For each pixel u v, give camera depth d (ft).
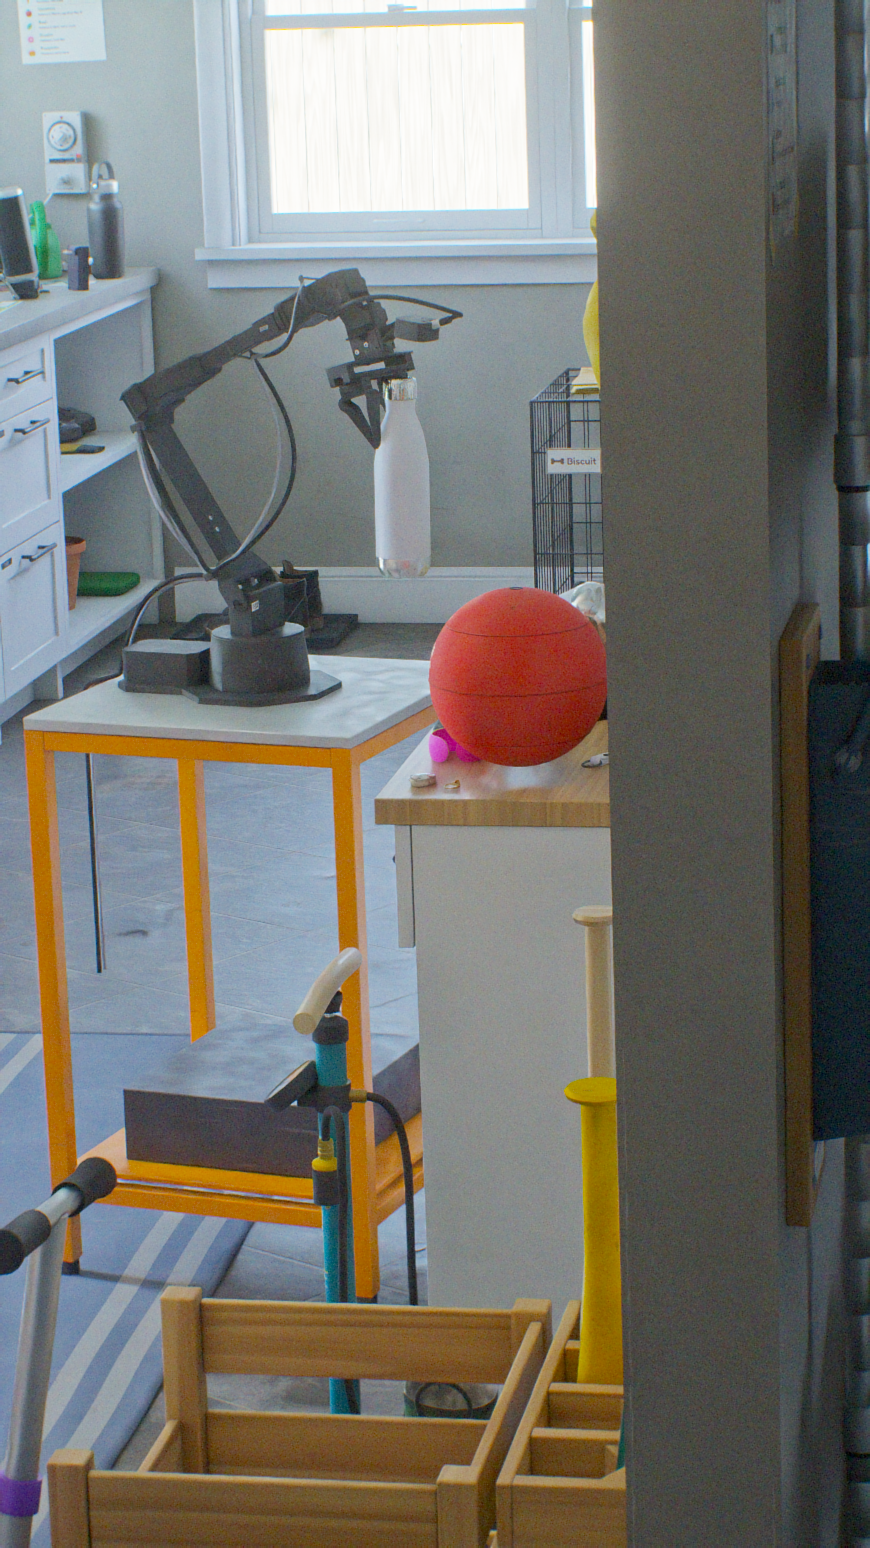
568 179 30.794
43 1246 10.389
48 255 30.331
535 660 14.186
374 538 31.487
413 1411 13.483
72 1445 14.989
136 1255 17.048
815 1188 9.640
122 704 16.467
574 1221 14.578
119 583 31.081
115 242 30.255
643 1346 9.460
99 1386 15.569
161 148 31.055
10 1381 15.652
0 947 22.184
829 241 10.592
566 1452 10.854
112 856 24.197
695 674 9.043
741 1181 9.314
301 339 31.211
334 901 22.944
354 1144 16.112
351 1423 12.073
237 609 16.451
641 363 8.895
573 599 15.780
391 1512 10.640
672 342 8.870
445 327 30.972
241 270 31.122
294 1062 17.047
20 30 31.034
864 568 9.884
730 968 9.195
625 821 9.157
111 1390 15.524
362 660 17.232
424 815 14.298
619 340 8.892
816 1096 9.549
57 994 16.513
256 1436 12.143
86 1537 10.817
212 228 31.074
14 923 22.693
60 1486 10.793
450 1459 12.040
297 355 31.248
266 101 31.116
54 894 16.428
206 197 31.022
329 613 31.651
